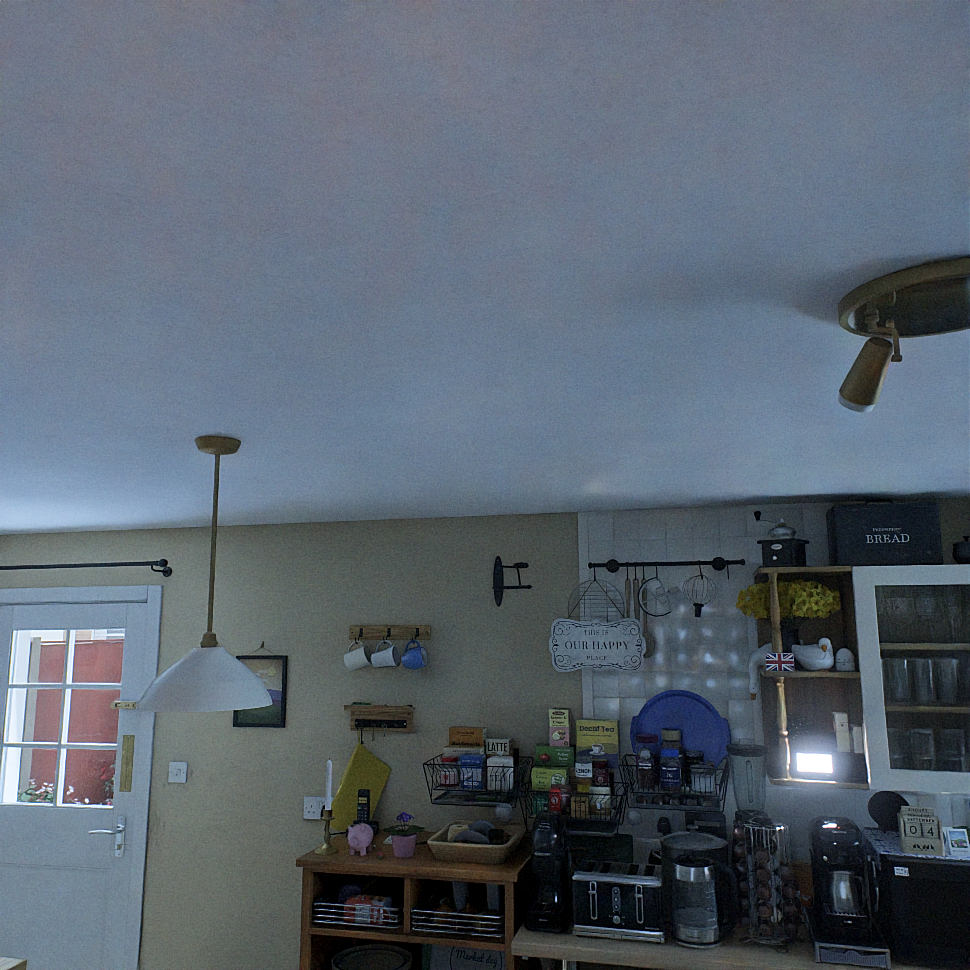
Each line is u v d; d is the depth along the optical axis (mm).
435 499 3160
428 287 1184
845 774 3013
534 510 3478
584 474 2656
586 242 1049
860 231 1029
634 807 3087
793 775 2989
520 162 868
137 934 3721
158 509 3380
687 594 3367
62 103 772
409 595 3662
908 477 2746
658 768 3185
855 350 1472
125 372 1572
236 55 707
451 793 3439
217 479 2130
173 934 3697
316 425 1990
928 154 864
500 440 2161
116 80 740
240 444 2159
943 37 695
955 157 871
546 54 707
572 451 2303
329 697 3683
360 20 667
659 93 759
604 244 1055
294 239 1037
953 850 2662
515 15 662
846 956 2566
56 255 1082
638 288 1193
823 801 3141
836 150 854
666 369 1571
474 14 661
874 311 1230
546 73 731
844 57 716
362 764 3553
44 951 3853
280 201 945
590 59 713
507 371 1576
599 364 1537
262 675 3768
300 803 3643
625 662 3325
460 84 744
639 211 972
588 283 1174
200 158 860
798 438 2162
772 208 969
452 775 3277
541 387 1683
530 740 3442
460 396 1745
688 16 666
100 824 3867
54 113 787
